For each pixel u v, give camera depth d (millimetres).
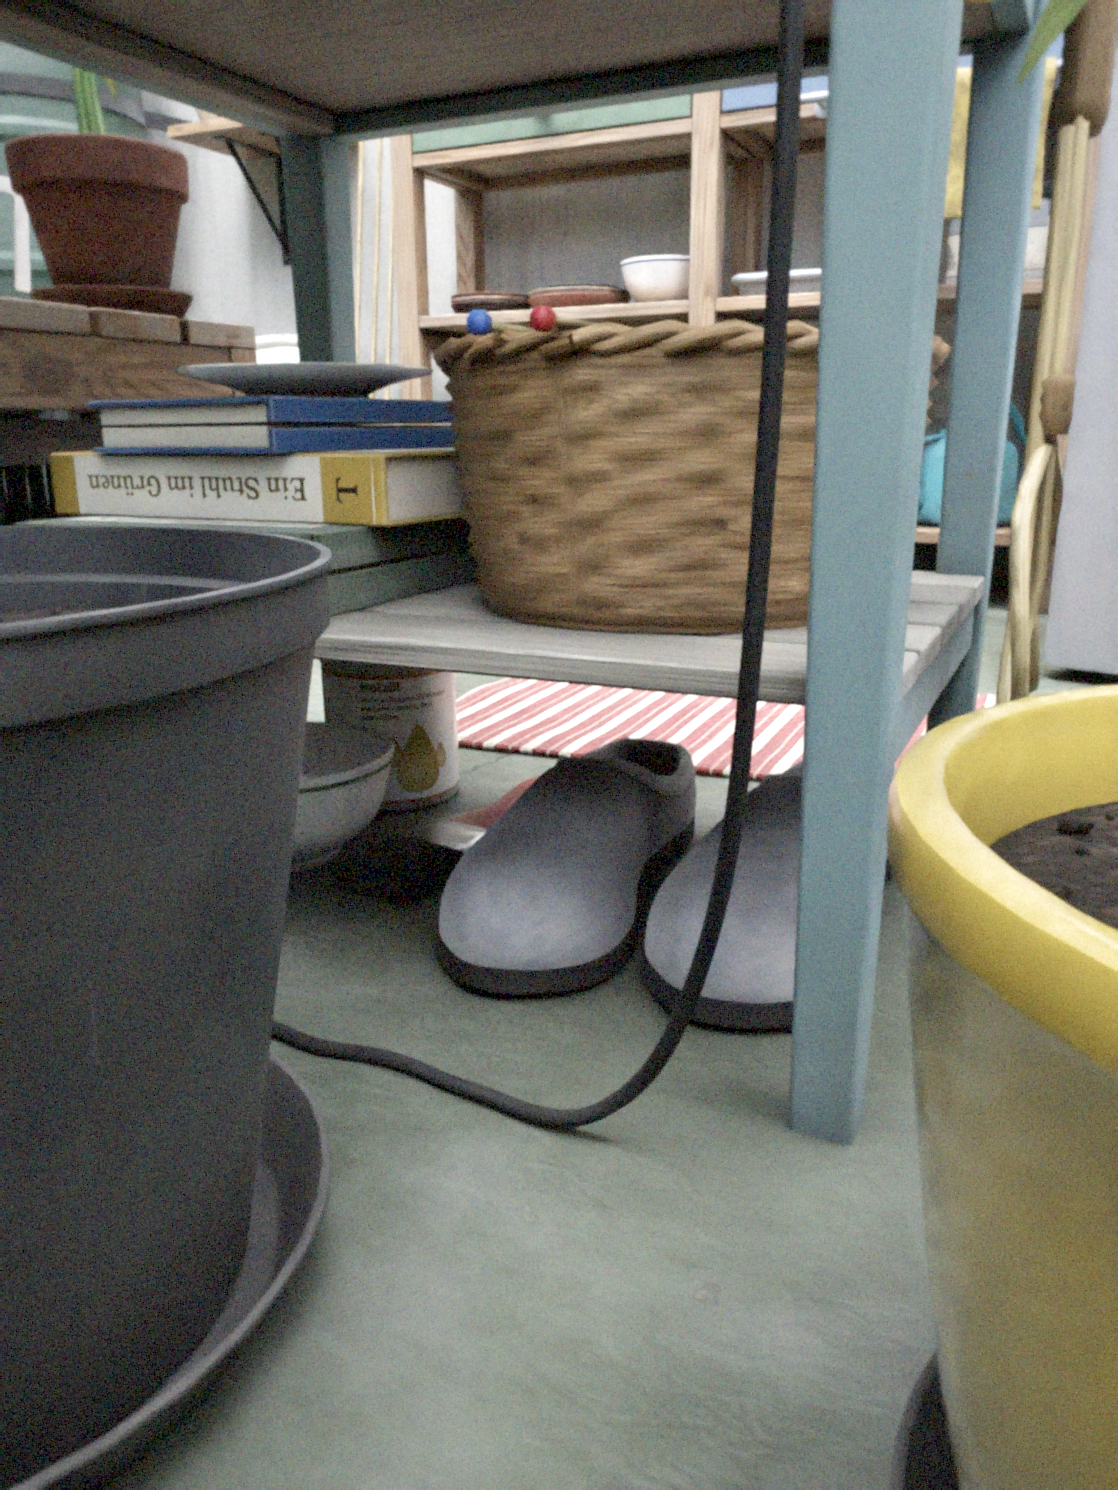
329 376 591
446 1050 475
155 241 808
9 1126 235
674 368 420
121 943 241
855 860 380
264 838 283
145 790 233
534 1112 420
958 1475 216
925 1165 204
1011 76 567
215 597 232
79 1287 264
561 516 456
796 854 530
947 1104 182
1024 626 419
